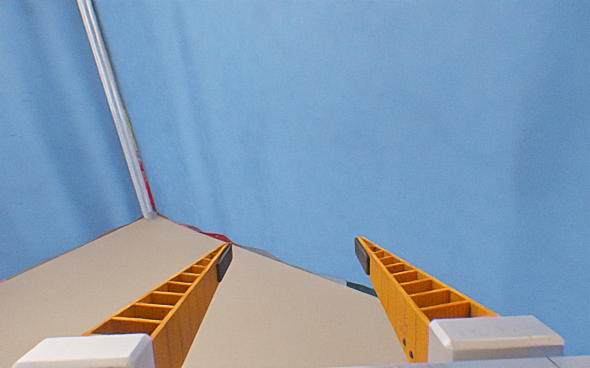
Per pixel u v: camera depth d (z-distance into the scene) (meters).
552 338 0.077
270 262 0.958
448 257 0.657
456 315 0.103
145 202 1.308
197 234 1.163
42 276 0.997
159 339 0.093
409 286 0.120
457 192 0.599
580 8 0.417
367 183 0.702
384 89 0.599
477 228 0.591
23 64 0.962
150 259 1.033
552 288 0.564
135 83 1.091
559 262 0.543
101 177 1.203
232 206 1.015
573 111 0.460
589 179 0.479
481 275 0.613
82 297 0.882
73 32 1.055
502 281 0.591
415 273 0.133
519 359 0.069
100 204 1.219
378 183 0.682
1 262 0.988
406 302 0.107
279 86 0.740
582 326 0.555
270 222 0.936
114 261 1.042
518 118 0.487
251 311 0.774
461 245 0.629
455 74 0.530
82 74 1.092
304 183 0.802
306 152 0.765
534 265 0.561
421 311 0.098
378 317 0.720
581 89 0.447
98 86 1.144
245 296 0.826
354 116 0.660
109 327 0.102
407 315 0.107
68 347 0.081
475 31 0.492
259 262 0.963
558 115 0.468
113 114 1.174
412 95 0.578
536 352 0.077
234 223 1.041
